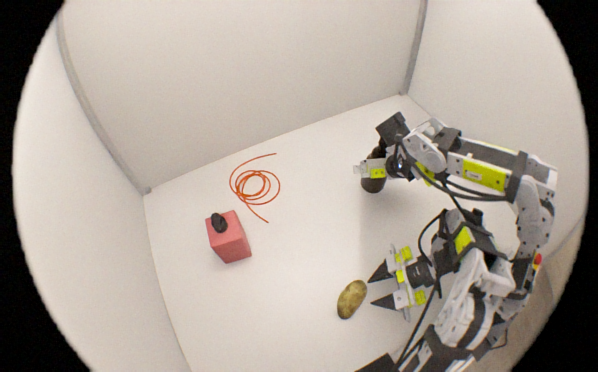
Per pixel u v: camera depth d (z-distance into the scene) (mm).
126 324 338
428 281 473
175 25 486
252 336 537
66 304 185
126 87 525
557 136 430
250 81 711
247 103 763
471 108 766
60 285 195
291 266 650
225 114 752
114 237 471
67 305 186
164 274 626
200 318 559
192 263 651
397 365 324
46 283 153
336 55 777
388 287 603
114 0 344
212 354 500
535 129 521
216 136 795
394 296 494
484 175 338
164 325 497
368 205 751
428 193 766
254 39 618
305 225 720
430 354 268
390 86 1009
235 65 650
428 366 264
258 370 481
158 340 421
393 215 728
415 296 482
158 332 446
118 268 427
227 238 564
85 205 385
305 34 673
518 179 277
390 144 507
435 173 428
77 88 417
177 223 725
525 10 343
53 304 142
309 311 577
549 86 402
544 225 253
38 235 183
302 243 688
